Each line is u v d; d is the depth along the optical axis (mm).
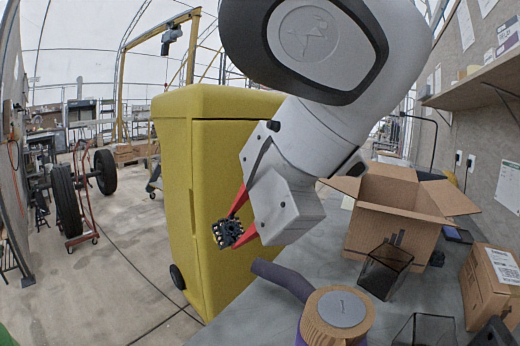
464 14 531
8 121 834
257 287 367
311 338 231
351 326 217
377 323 261
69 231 1342
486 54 319
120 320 933
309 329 236
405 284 342
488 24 339
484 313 147
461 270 310
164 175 1186
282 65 107
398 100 147
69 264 1230
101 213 2199
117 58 6947
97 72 6417
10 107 836
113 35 6095
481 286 191
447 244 456
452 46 846
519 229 244
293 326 278
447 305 247
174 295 1276
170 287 1345
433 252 397
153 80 8965
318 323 232
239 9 90
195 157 775
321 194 3460
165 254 1717
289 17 89
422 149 1872
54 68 4679
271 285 374
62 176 1342
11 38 590
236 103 819
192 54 3061
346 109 154
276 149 214
